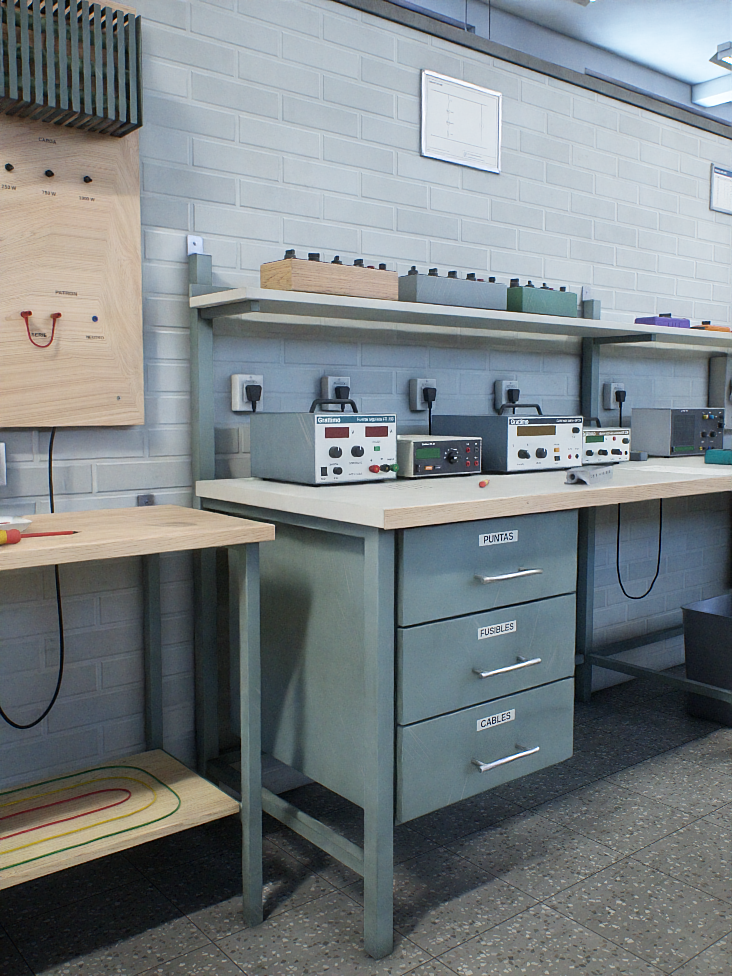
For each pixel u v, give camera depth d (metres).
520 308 2.441
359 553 1.710
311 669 1.860
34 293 1.836
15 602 1.895
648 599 3.362
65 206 1.863
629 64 7.255
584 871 1.971
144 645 2.088
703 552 3.579
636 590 3.309
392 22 2.415
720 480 2.203
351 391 2.415
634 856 2.036
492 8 6.255
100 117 1.795
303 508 1.727
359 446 1.941
